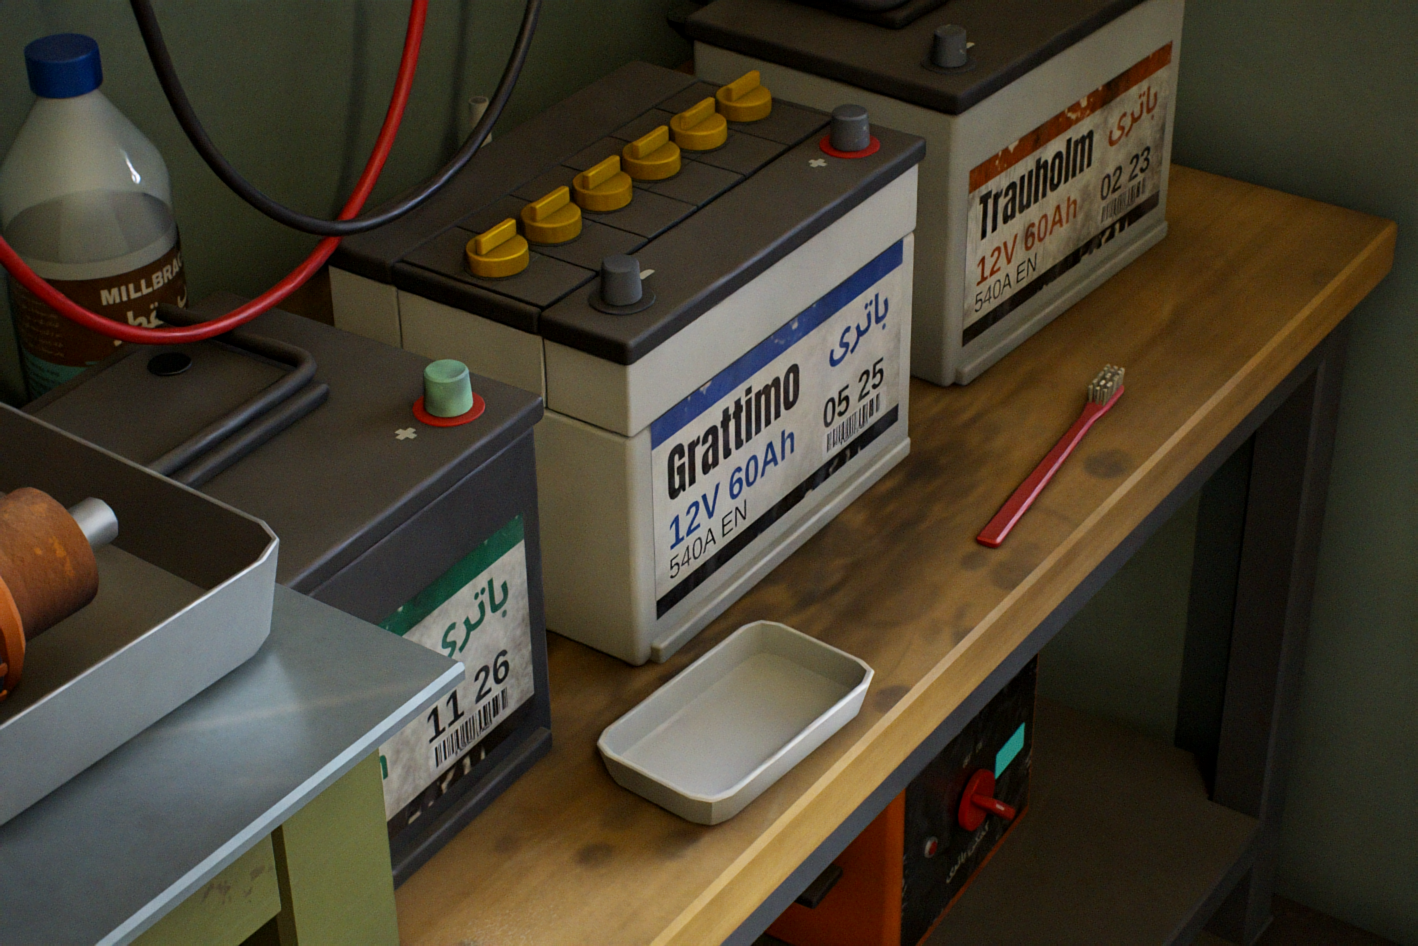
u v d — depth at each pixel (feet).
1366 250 4.880
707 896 3.382
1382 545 5.397
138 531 2.097
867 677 3.661
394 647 2.022
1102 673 6.020
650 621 3.772
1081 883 5.475
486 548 3.371
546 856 3.446
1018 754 5.475
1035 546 4.050
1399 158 4.965
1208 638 5.786
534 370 3.623
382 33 4.842
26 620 1.906
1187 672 5.867
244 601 1.957
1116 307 4.702
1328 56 4.954
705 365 3.680
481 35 5.093
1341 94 4.975
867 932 5.162
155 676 1.906
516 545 3.432
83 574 1.939
